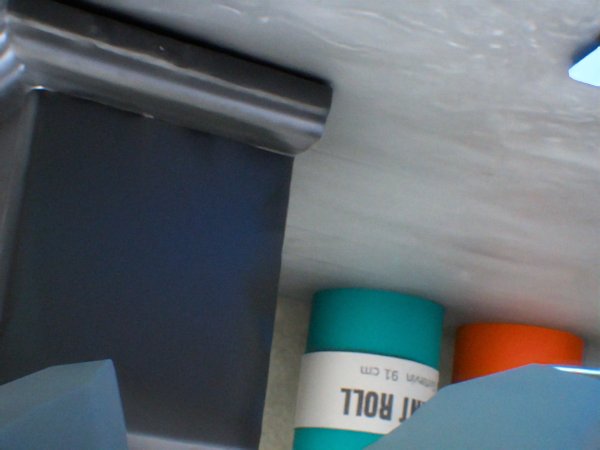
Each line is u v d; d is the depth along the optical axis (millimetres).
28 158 372
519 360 712
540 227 525
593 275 590
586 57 348
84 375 225
